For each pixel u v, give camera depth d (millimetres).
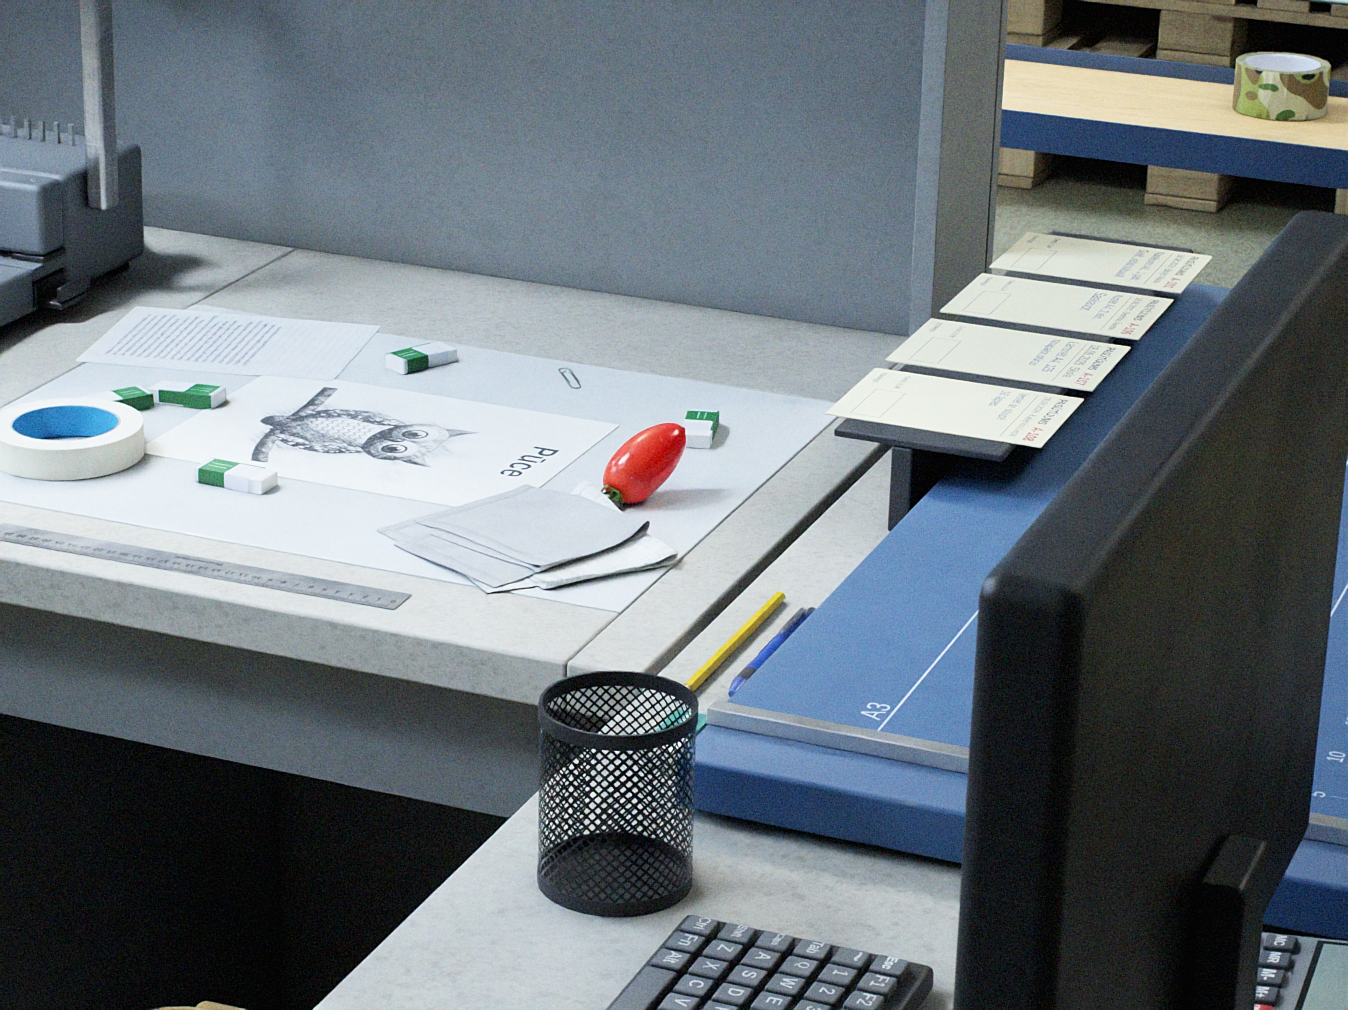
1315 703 1490
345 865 3119
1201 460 1156
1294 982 1568
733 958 1580
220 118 2898
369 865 3109
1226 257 6153
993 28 2585
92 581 2197
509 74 2778
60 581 2207
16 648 2339
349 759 2262
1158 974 1233
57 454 2347
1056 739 1035
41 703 2347
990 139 2628
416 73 2811
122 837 2849
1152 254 2546
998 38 2603
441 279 2836
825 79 2672
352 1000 1572
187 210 2942
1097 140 3753
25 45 2950
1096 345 2329
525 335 2696
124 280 2810
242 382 2568
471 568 2209
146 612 2189
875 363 2652
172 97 2910
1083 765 1054
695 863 1714
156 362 2606
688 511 2331
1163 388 1202
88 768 2774
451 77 2800
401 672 2127
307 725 2266
